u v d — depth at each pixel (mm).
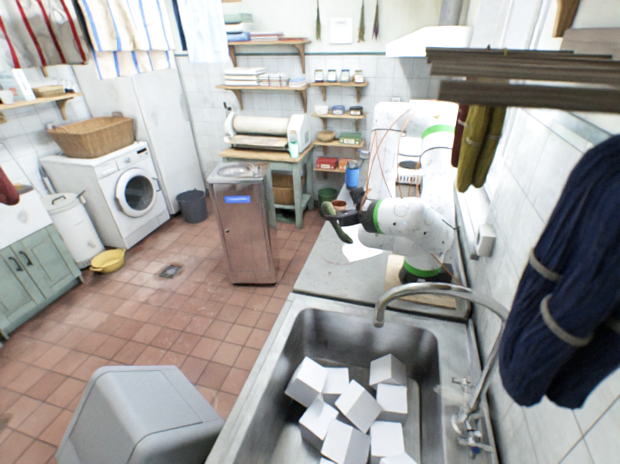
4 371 1827
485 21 1615
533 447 539
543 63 345
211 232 3097
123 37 1206
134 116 2790
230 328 2073
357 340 1099
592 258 159
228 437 728
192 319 2144
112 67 1220
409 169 1921
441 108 1006
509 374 237
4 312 1975
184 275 2544
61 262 2280
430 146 972
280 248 2845
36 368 1841
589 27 532
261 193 1980
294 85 2619
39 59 1190
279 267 2613
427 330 988
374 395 1071
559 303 185
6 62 1113
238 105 3120
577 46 520
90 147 2431
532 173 687
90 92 2780
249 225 2108
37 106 2491
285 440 955
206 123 3320
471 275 1088
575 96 144
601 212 155
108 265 2528
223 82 3036
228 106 3115
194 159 3501
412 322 1012
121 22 1203
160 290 2396
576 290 171
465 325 1000
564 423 462
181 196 3276
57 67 2596
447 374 855
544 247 204
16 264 2001
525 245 676
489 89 152
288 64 2793
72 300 2318
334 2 2459
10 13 1101
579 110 148
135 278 2521
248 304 2258
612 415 372
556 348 189
